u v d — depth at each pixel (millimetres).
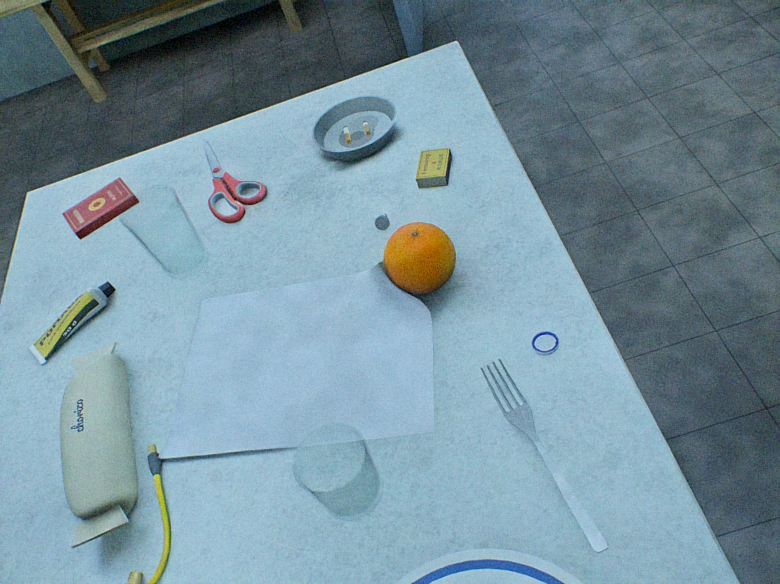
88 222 1014
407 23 2354
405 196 899
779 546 1237
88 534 672
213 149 1077
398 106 1024
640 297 1633
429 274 742
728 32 2148
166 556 662
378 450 681
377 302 799
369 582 604
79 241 1017
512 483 626
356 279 829
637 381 1503
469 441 662
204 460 725
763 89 1956
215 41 2968
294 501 670
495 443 654
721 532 1276
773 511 1275
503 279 774
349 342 773
